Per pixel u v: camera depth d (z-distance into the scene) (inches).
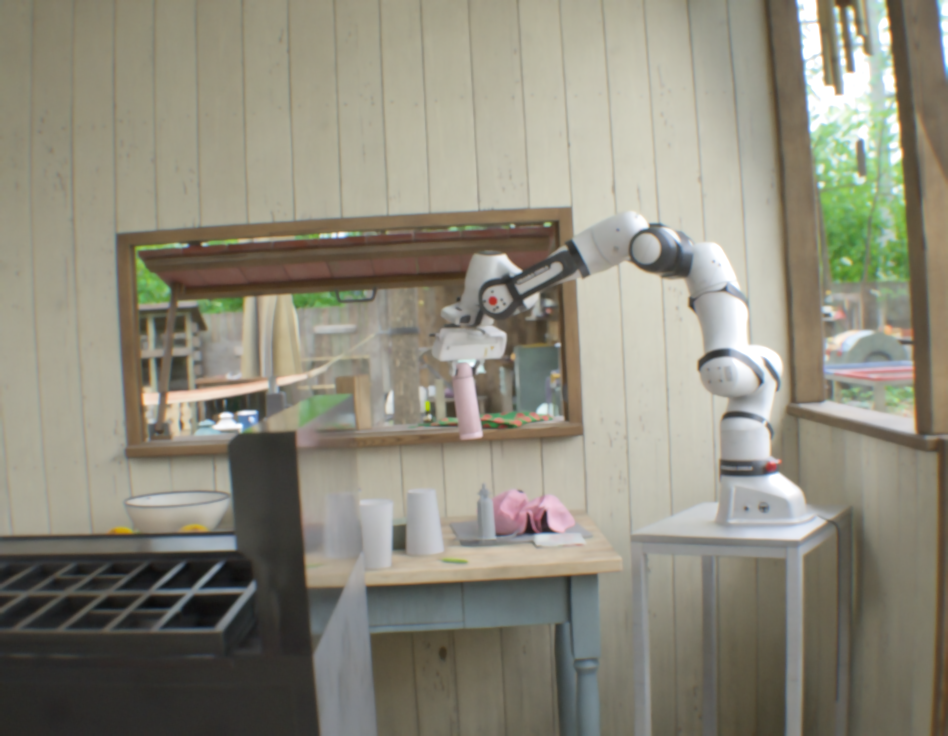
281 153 125.85
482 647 129.07
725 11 126.88
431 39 125.88
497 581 103.78
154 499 123.00
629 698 129.95
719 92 127.27
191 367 552.27
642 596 103.69
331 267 139.31
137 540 85.45
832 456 117.40
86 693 58.93
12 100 124.36
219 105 125.35
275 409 198.47
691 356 128.46
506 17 126.06
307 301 604.58
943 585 88.88
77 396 126.19
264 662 59.00
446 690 129.15
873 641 105.98
